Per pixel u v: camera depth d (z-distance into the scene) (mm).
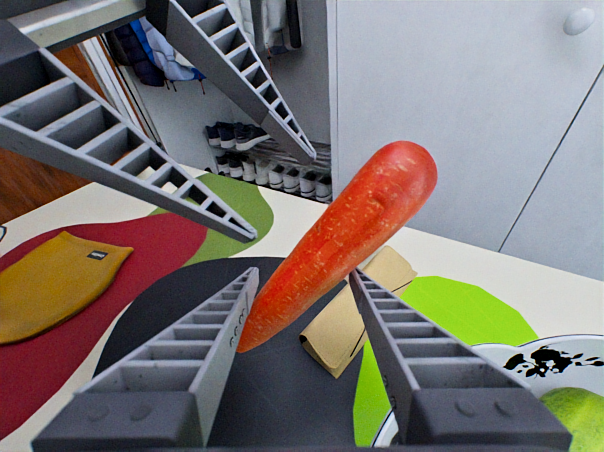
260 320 148
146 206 527
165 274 381
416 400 70
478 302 303
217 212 119
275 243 410
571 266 687
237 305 118
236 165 1633
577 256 665
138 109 2457
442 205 780
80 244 446
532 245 709
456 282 326
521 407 67
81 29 110
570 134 537
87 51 534
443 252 365
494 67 539
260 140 1568
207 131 1557
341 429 225
